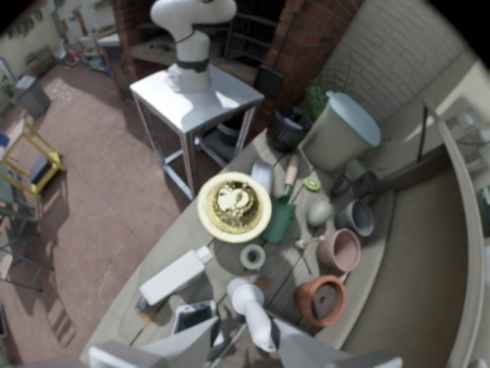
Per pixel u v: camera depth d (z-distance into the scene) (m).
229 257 0.391
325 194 0.464
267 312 0.334
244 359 0.310
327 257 0.358
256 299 0.256
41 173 0.923
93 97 1.376
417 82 0.317
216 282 0.376
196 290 0.367
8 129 1.022
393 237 0.366
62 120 1.254
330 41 0.418
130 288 0.345
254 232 0.310
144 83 0.499
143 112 0.644
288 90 0.649
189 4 0.161
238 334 0.318
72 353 0.864
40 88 0.871
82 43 1.128
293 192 0.447
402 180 0.369
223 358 0.306
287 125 0.354
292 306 0.388
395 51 0.267
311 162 0.480
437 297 0.147
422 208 0.285
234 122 1.302
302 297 0.317
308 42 0.336
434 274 0.179
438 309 0.132
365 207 0.384
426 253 0.224
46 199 1.081
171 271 0.164
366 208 0.383
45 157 0.913
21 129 0.464
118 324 0.321
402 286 0.254
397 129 0.565
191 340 0.062
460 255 0.123
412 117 0.431
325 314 0.313
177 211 1.259
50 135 1.194
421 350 0.120
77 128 1.266
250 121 0.683
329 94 0.303
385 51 0.320
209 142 1.333
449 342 0.073
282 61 0.438
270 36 0.660
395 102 0.565
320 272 0.415
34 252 0.966
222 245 0.394
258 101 0.566
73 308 0.971
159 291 0.160
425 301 0.173
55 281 0.977
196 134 0.520
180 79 0.444
